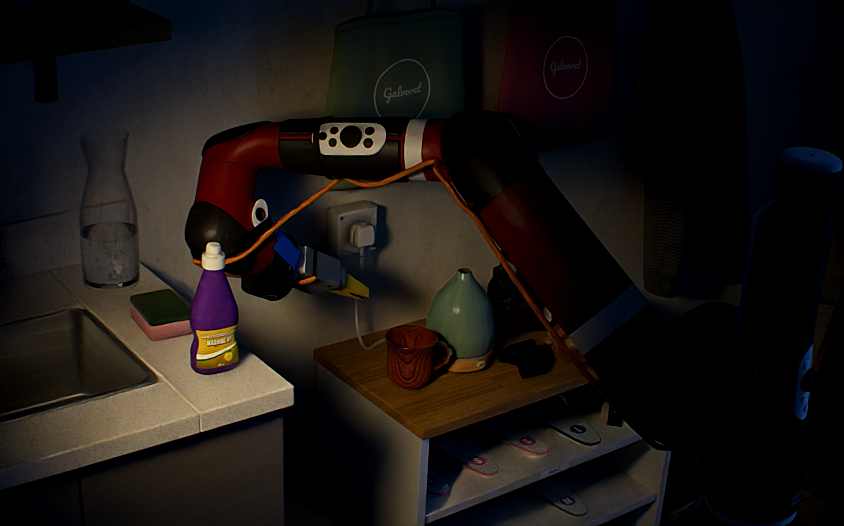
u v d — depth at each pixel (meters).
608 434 2.546
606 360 1.615
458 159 1.665
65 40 1.698
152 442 1.617
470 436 2.493
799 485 1.790
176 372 1.740
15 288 1.951
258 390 1.708
